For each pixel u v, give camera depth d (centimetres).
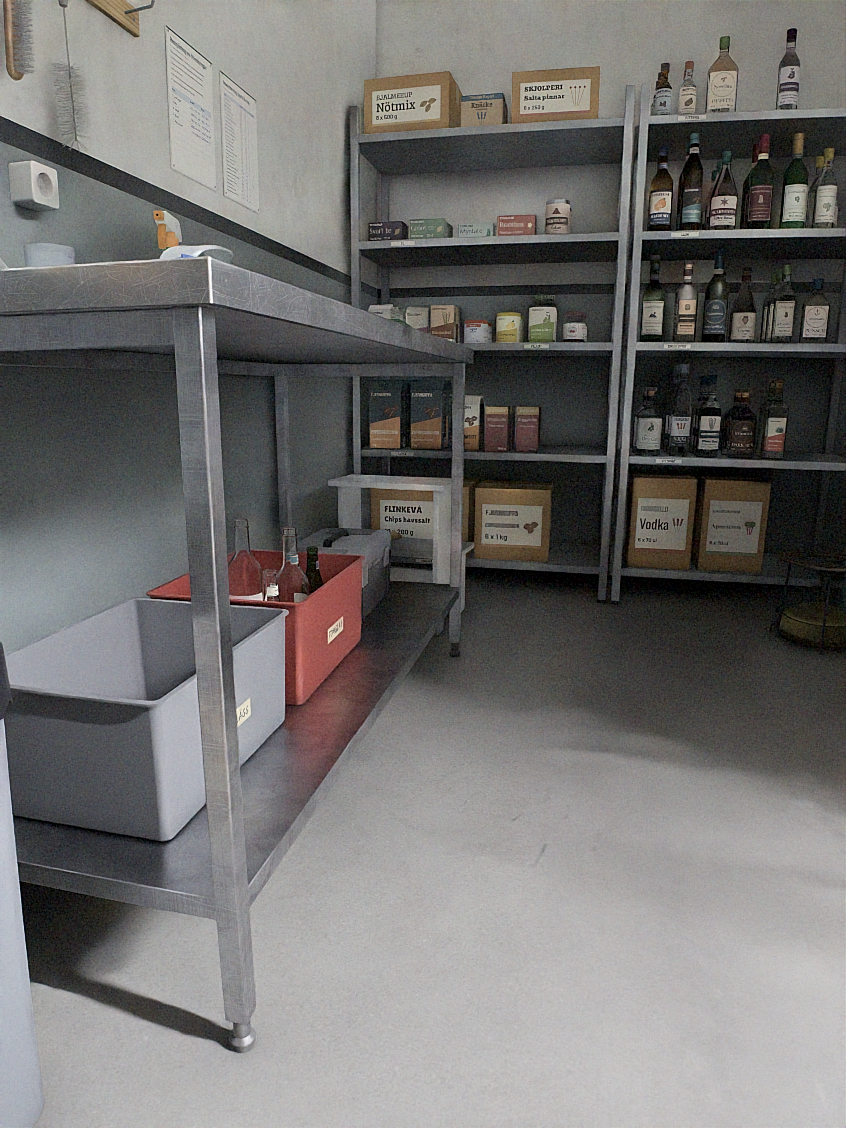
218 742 78.1
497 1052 88.6
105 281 67.6
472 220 304.2
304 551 180.5
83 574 142.5
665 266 291.6
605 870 123.7
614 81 280.3
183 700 94.1
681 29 270.9
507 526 287.8
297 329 99.7
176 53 159.6
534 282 304.3
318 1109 81.0
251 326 94.9
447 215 306.0
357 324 106.0
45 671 110.7
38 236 124.6
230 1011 86.8
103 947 105.1
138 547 159.9
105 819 94.7
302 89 228.2
